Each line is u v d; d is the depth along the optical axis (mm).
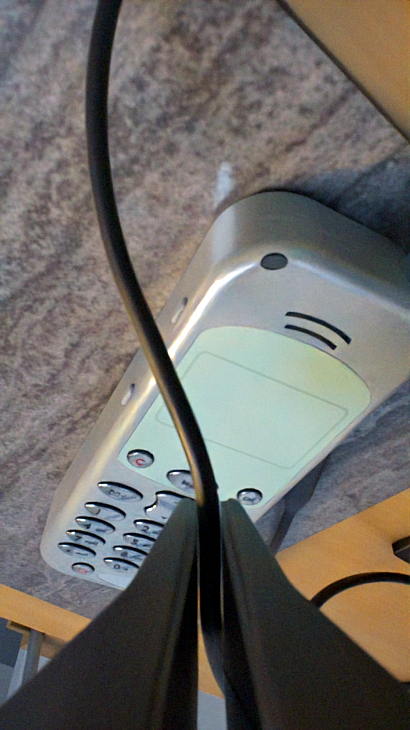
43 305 141
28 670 973
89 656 56
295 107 107
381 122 107
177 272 132
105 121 87
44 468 185
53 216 125
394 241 124
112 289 137
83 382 158
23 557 224
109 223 87
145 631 60
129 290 87
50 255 131
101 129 87
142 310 88
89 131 87
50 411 166
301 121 108
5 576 235
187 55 102
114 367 153
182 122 110
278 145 112
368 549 209
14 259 132
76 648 57
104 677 53
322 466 164
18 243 130
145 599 65
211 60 102
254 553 76
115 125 111
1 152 116
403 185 115
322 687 51
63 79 106
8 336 148
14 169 118
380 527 199
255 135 110
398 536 202
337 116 107
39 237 128
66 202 122
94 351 150
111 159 115
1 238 129
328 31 100
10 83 107
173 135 111
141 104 108
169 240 127
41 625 269
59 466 184
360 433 165
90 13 98
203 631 91
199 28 99
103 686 52
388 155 112
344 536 204
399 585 225
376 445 168
